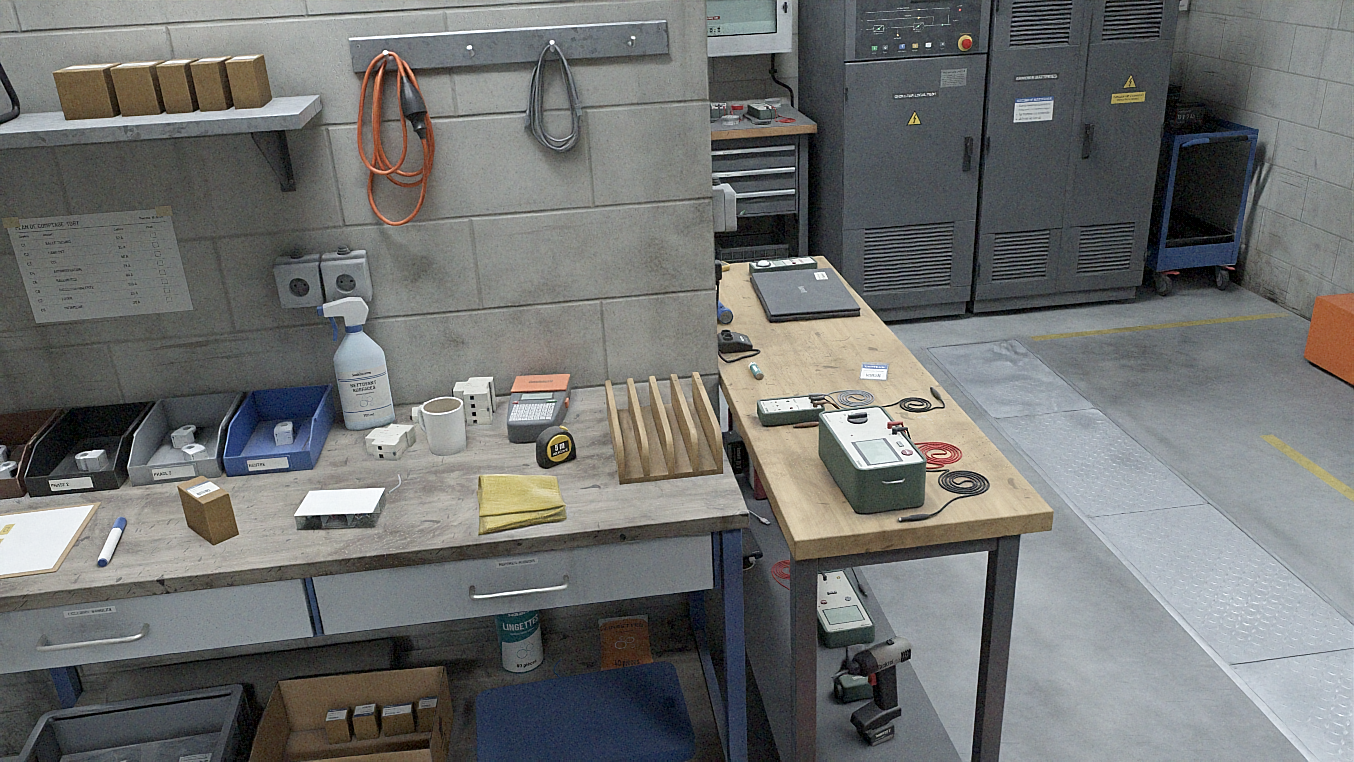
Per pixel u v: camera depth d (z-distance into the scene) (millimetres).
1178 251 4929
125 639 1732
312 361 2229
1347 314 3979
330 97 2031
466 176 2125
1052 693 2546
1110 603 2859
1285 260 4759
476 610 1850
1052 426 3821
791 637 1889
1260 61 4797
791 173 4769
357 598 1807
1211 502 3301
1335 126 4383
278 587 1777
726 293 2879
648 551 1853
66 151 2001
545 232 2193
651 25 2057
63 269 2084
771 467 1971
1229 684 2548
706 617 2629
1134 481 3439
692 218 2226
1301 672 2572
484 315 2244
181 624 1778
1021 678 2599
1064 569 3012
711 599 2610
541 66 2053
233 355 2200
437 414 2028
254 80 1885
